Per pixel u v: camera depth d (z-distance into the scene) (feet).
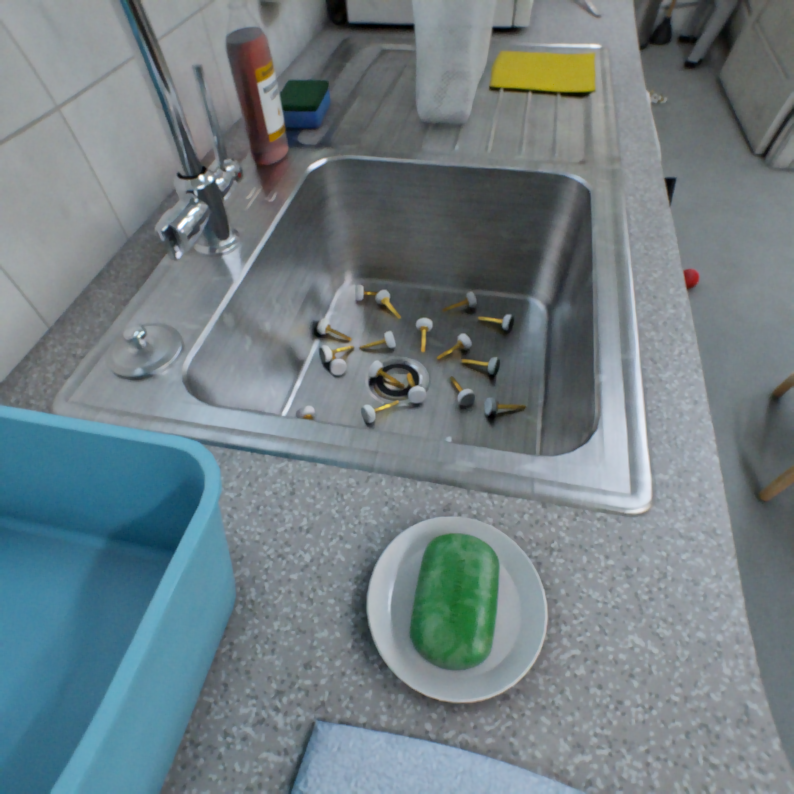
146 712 0.721
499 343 2.386
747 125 8.358
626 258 1.723
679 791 0.861
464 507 1.191
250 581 1.103
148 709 0.726
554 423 1.855
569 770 0.879
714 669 0.967
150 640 0.650
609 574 1.086
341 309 2.573
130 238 1.922
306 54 3.071
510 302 2.559
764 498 4.348
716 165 7.879
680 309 1.580
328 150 2.277
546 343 2.362
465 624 0.933
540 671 0.977
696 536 1.130
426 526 1.121
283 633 1.036
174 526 1.032
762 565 4.053
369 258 2.609
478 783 0.859
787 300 5.942
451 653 0.911
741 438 4.795
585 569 1.094
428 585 0.990
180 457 0.846
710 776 0.873
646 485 1.198
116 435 0.847
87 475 0.962
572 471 1.233
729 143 8.287
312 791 0.860
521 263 2.448
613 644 1.001
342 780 0.868
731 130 8.550
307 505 1.209
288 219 2.045
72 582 1.097
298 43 3.048
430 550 1.037
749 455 4.679
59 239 1.618
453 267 2.543
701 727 0.912
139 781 0.763
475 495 1.210
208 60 2.225
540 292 2.511
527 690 0.958
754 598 3.900
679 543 1.122
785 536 4.193
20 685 0.980
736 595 1.049
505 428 2.084
